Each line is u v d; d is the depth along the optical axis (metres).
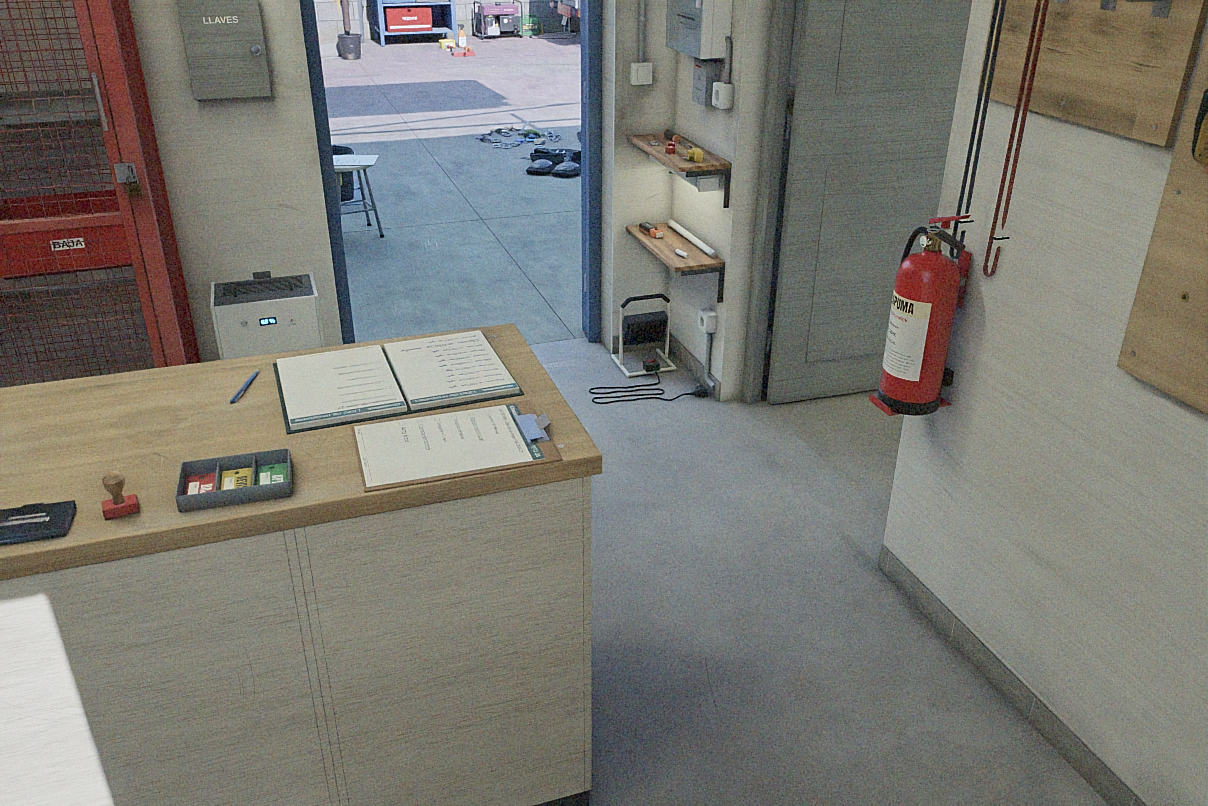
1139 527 1.956
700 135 3.633
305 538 1.577
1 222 2.733
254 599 1.595
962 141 2.284
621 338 4.012
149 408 1.833
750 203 3.481
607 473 3.344
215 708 1.662
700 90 3.448
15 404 1.844
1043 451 2.180
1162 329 1.789
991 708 2.391
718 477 3.325
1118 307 1.926
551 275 5.052
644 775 2.205
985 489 2.387
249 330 3.270
